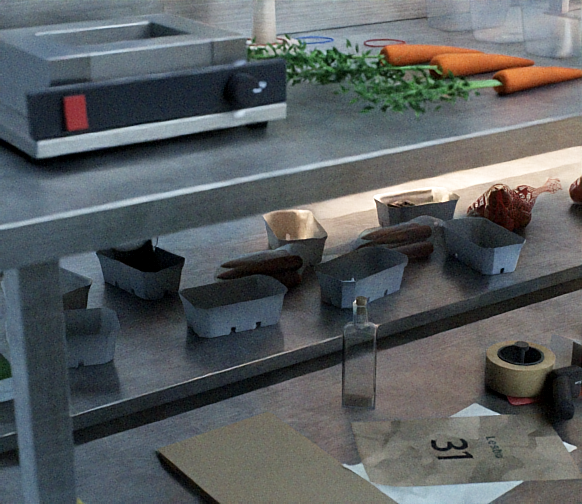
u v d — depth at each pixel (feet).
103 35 4.053
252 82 3.765
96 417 6.018
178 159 3.633
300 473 5.325
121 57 3.645
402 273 7.433
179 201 3.342
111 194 3.296
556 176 9.873
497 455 5.548
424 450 5.590
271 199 3.529
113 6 4.396
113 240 3.254
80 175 3.469
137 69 3.690
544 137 4.147
